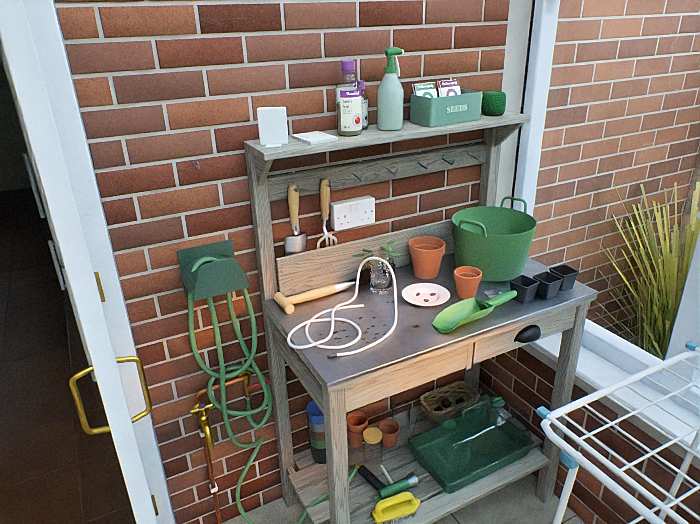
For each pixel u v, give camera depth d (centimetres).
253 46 141.4
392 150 173.5
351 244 171.5
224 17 135.5
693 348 131.9
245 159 151.6
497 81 182.7
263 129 141.9
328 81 154.5
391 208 181.5
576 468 108.2
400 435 206.9
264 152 136.3
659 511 164.8
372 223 180.8
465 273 166.2
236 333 164.2
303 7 143.7
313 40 148.2
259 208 153.8
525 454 194.8
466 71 175.3
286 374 186.7
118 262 145.6
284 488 200.9
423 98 158.2
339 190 169.6
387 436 197.1
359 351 138.9
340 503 148.2
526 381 206.3
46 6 117.2
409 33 160.9
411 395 221.2
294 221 161.1
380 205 179.0
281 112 140.3
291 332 147.3
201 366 162.0
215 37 136.7
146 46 129.8
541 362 196.8
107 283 145.4
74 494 212.4
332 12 147.8
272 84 147.4
